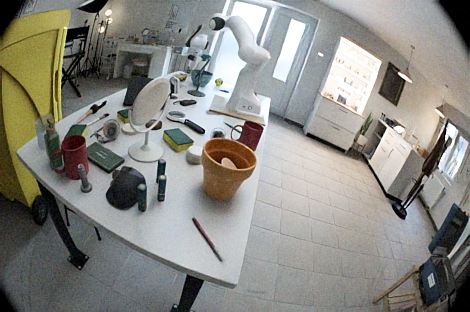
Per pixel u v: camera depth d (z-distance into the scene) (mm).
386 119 3232
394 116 3253
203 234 461
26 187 713
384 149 2980
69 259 815
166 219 471
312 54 3168
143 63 3285
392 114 3250
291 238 1549
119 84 3302
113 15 3250
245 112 1170
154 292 918
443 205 2285
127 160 594
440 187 2460
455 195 1938
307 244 1530
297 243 1517
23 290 413
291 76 3632
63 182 427
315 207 1964
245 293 1074
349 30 2717
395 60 2675
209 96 1311
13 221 709
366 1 1494
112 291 813
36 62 551
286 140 3128
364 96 3196
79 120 662
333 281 1250
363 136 3327
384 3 1212
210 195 572
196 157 663
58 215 645
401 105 3085
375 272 1360
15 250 572
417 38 1367
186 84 1422
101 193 458
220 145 601
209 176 530
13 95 454
